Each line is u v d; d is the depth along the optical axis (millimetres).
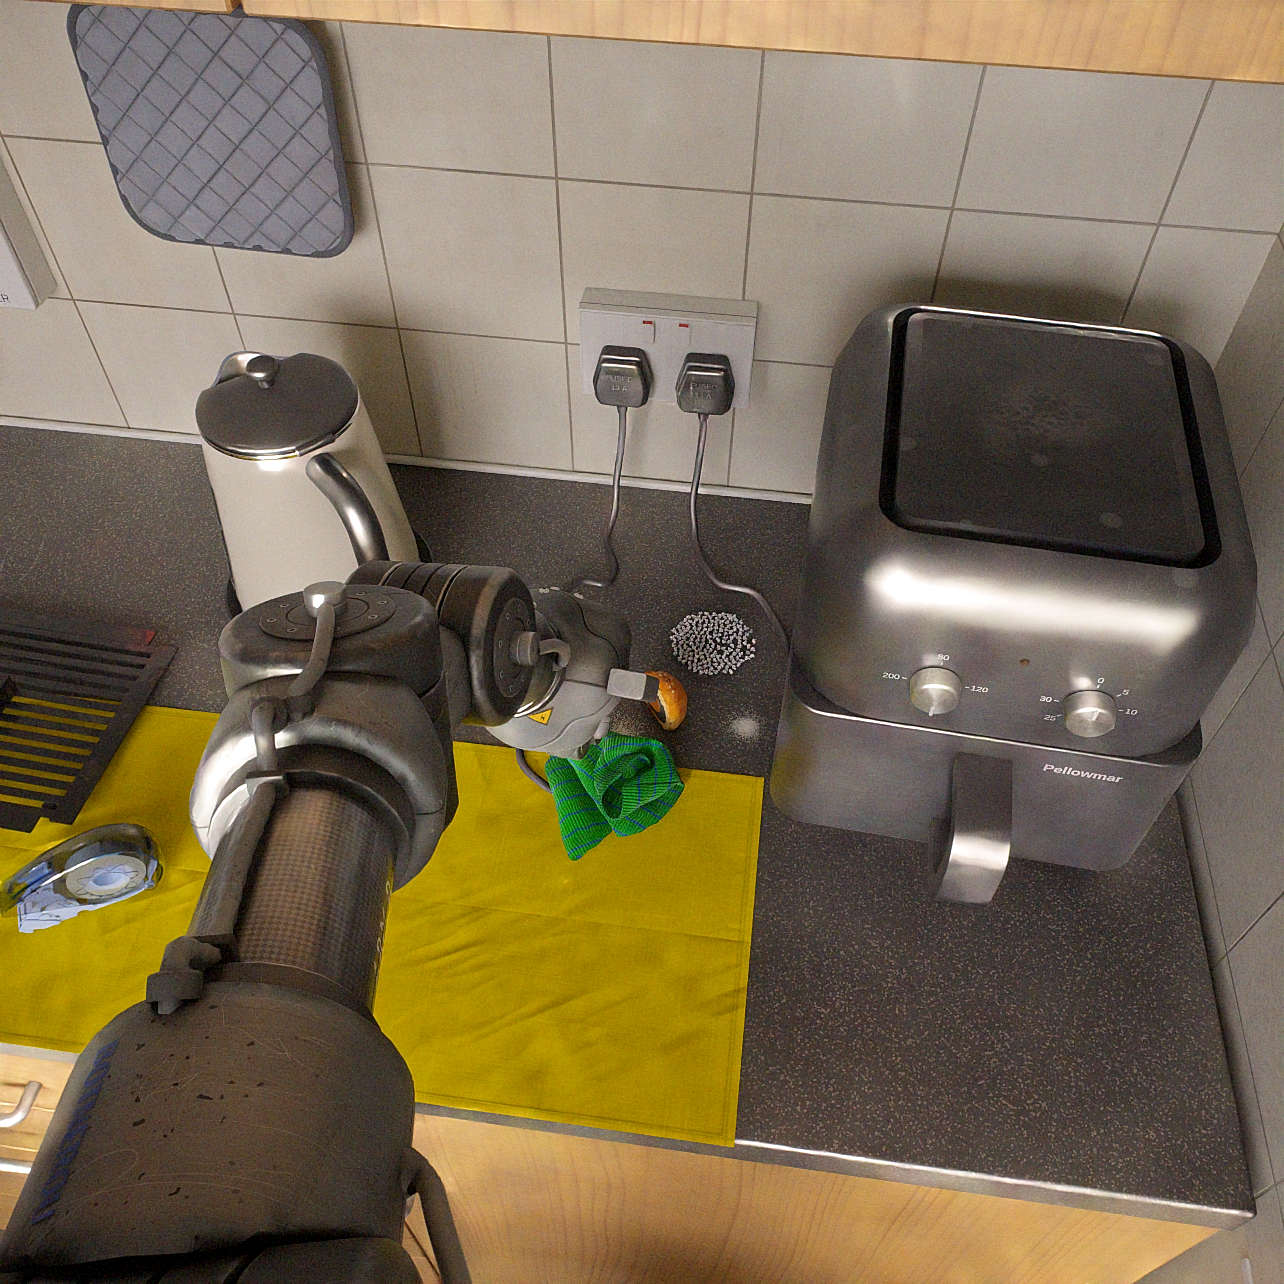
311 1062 258
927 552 637
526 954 785
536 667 540
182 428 1131
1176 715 672
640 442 1066
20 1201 238
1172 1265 823
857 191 851
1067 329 765
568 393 1033
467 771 882
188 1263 214
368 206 915
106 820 851
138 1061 251
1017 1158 703
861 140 822
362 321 1002
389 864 359
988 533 644
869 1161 702
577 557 1036
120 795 865
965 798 708
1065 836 777
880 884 824
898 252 884
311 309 1000
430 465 1110
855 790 782
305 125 828
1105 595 623
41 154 919
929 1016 761
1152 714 667
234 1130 236
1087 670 647
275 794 350
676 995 767
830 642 691
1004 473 667
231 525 863
